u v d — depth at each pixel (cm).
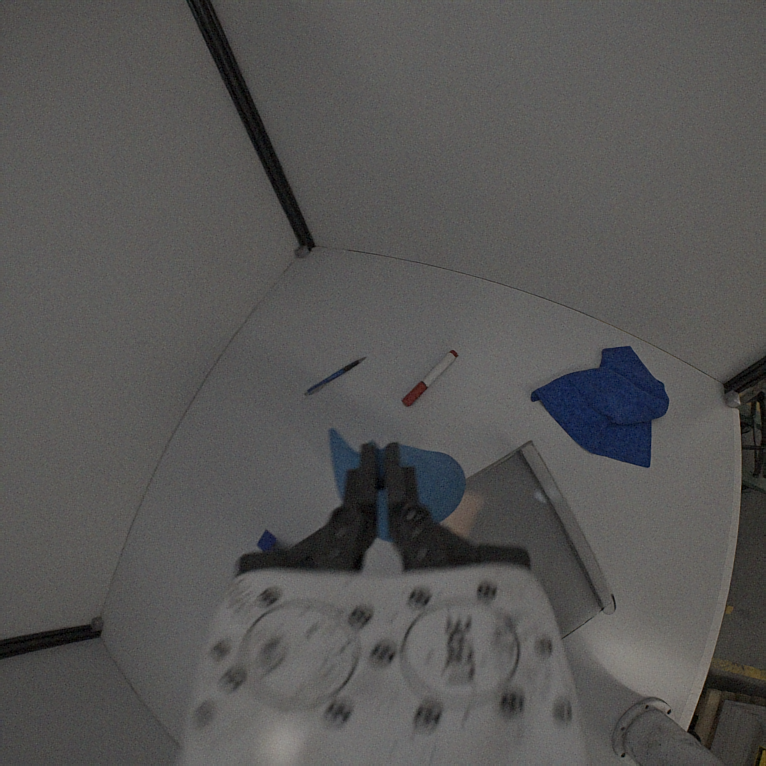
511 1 12.6
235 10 18.7
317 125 40.5
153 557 45.5
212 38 21.9
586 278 45.3
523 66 19.4
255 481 50.0
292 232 70.6
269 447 52.6
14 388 22.0
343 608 6.2
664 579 27.5
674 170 19.2
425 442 48.0
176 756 21.3
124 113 21.0
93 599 37.6
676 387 41.2
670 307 36.6
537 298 56.4
